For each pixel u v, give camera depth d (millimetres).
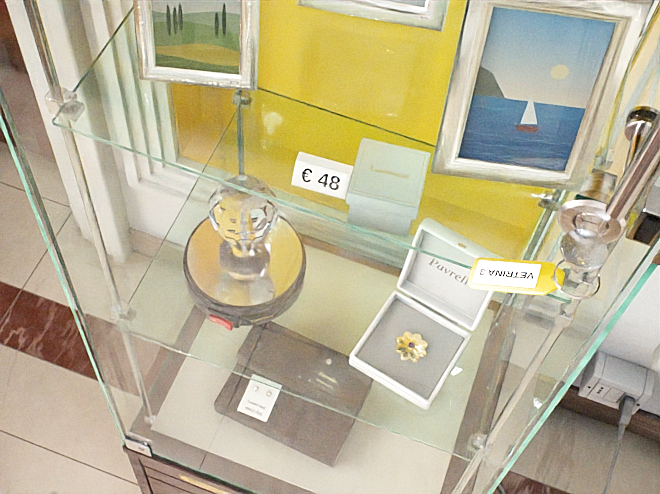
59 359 1581
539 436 1574
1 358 1574
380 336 882
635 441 1583
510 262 470
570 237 460
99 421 1527
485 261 477
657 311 1295
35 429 1511
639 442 1582
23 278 1660
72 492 1461
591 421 1596
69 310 1633
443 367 870
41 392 1546
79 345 1598
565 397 1571
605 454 1565
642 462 1563
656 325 1324
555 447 1565
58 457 1489
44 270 1672
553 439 1573
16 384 1551
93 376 1569
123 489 1470
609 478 1403
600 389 1438
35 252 1691
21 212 1735
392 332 885
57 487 1463
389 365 866
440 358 874
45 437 1505
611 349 1418
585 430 1586
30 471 1473
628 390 1410
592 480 1539
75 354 1588
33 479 1467
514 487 1522
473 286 469
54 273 1671
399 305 902
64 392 1550
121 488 1470
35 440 1501
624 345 1396
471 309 884
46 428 1514
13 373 1561
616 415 1559
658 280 1237
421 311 899
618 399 1445
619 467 1555
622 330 1365
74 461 1488
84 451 1498
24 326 1609
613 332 1378
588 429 1588
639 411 1532
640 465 1560
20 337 1597
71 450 1497
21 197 1753
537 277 458
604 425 1594
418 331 888
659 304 1280
